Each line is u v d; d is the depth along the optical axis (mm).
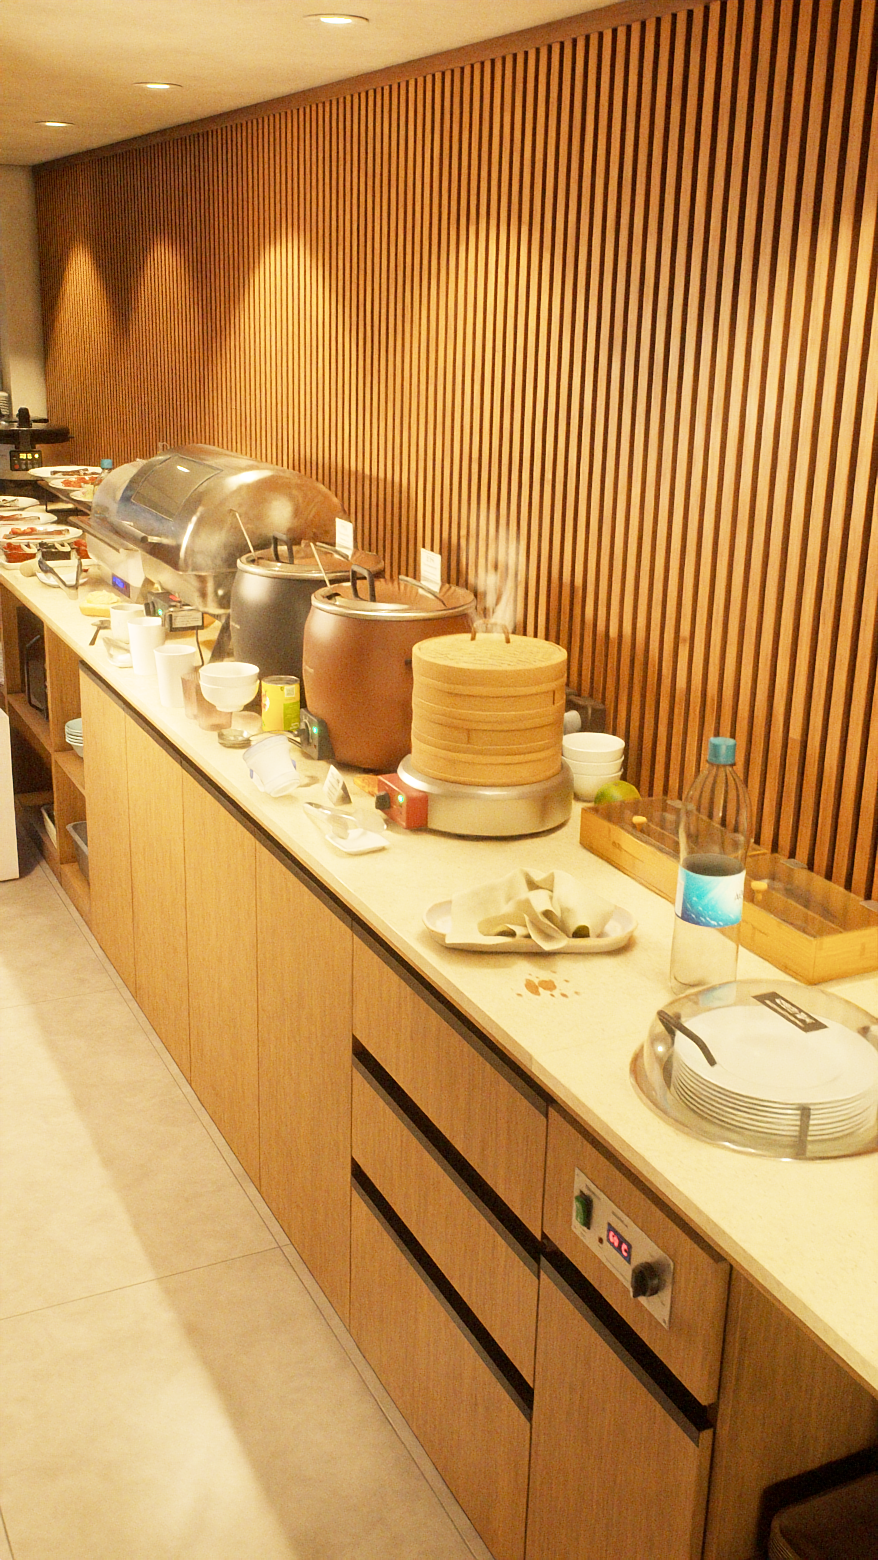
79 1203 2973
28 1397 2454
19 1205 2961
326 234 3671
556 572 2864
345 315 3623
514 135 2823
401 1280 2305
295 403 3982
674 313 2435
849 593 2137
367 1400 2467
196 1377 2509
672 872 2209
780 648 2289
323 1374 2523
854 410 2087
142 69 3396
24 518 5182
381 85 3296
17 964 4000
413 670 2492
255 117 3998
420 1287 2239
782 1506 1646
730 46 2236
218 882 2948
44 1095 3362
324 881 2372
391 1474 2314
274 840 2638
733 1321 1536
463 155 3007
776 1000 1725
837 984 1976
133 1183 3043
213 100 3941
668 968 2010
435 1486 2293
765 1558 1645
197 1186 3038
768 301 2229
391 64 3223
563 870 2341
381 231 3402
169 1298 2702
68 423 6366
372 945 2254
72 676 4339
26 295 6553
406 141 3237
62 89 3792
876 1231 1455
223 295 4402
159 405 5118
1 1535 2184
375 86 3323
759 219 2231
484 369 3047
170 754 3155
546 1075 1748
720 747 1825
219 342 4481
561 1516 1899
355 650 2672
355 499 3699
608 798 2532
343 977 2384
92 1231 2886
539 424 2859
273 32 2851
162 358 5024
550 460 2838
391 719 2700
